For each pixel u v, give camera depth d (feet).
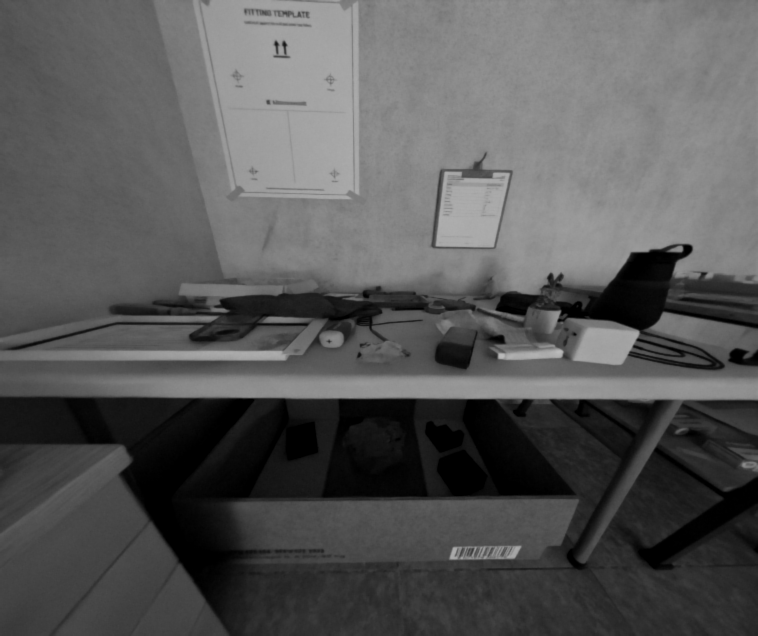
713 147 2.281
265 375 0.789
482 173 2.266
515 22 1.896
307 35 1.899
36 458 0.559
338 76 2.006
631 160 2.313
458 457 2.266
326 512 1.363
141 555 0.709
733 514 1.418
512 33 1.922
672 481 2.355
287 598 1.493
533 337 1.183
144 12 1.743
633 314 1.271
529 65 2.006
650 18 1.901
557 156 2.287
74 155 1.362
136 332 1.179
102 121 1.495
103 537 0.606
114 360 0.872
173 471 2.098
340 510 1.360
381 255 2.653
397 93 2.067
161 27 1.870
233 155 2.226
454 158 2.277
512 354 0.915
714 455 1.676
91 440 1.154
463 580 1.594
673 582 1.605
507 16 1.881
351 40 1.916
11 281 1.137
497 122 2.166
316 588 1.541
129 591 0.676
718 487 1.471
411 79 2.029
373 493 2.165
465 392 0.803
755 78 2.071
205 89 2.031
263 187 2.342
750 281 2.037
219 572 1.611
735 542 1.845
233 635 1.343
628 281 1.273
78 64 1.370
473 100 2.097
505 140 2.225
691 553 1.769
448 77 2.029
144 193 1.776
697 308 1.476
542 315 1.268
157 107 1.863
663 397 0.832
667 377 0.829
